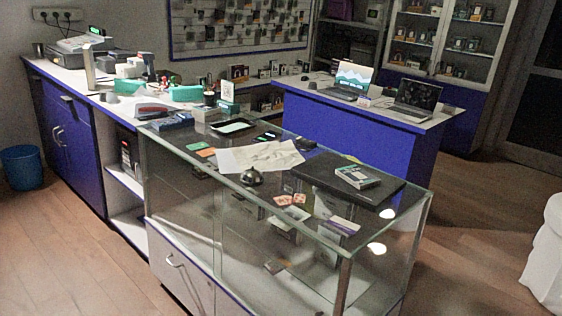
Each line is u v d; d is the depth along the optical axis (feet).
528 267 7.528
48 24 9.085
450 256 8.302
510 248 8.755
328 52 16.156
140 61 8.024
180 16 11.571
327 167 4.754
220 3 12.440
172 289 6.360
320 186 4.426
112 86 7.418
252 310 4.780
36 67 8.325
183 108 6.384
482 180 11.827
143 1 10.681
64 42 8.660
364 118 9.117
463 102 12.655
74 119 7.726
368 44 14.854
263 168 4.785
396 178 4.636
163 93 7.285
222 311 5.319
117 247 7.690
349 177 4.429
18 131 9.555
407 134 8.453
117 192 8.022
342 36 15.662
